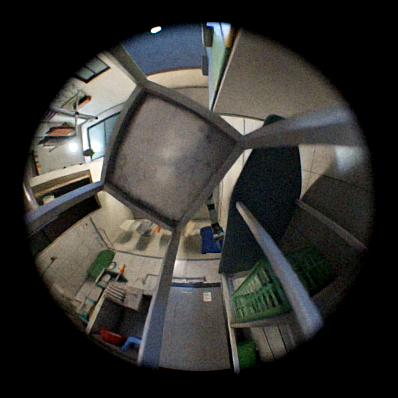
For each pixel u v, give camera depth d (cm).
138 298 72.8
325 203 22.7
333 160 17.3
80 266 92.9
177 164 30.4
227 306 36.6
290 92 14.0
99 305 49.0
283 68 7.3
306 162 30.5
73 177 100.1
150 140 26.8
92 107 118.0
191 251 200.5
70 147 146.6
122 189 33.5
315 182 27.1
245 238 43.8
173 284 85.1
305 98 13.1
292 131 7.8
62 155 126.8
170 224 38.1
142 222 235.9
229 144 27.8
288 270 10.5
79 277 81.8
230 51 7.4
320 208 25.0
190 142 27.6
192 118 24.4
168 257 25.7
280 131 9.5
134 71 10.4
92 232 141.6
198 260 178.5
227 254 48.8
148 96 20.2
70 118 100.6
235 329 64.8
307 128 5.6
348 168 12.0
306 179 31.9
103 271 114.4
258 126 63.6
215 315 56.0
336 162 16.2
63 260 64.0
